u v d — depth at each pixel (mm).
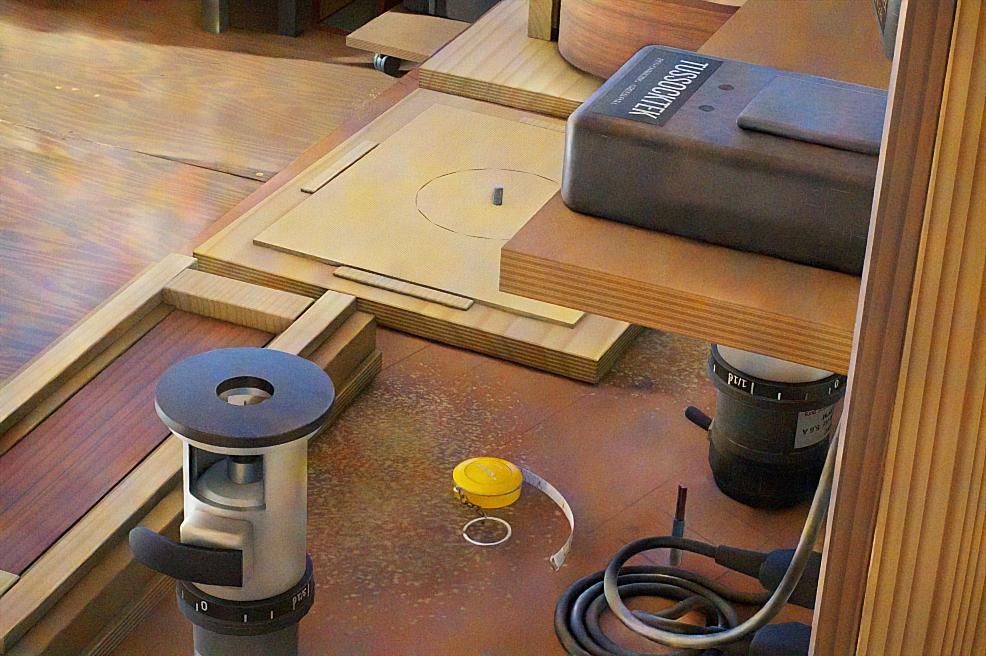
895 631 663
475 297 1482
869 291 625
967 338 614
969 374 618
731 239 842
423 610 1212
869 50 1037
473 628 1199
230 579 996
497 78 1832
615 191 853
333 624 1197
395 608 1212
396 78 4172
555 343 1439
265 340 1381
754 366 1266
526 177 1652
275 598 1029
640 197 850
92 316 1376
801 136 837
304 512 1028
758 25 1058
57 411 1296
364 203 1600
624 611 925
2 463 1244
